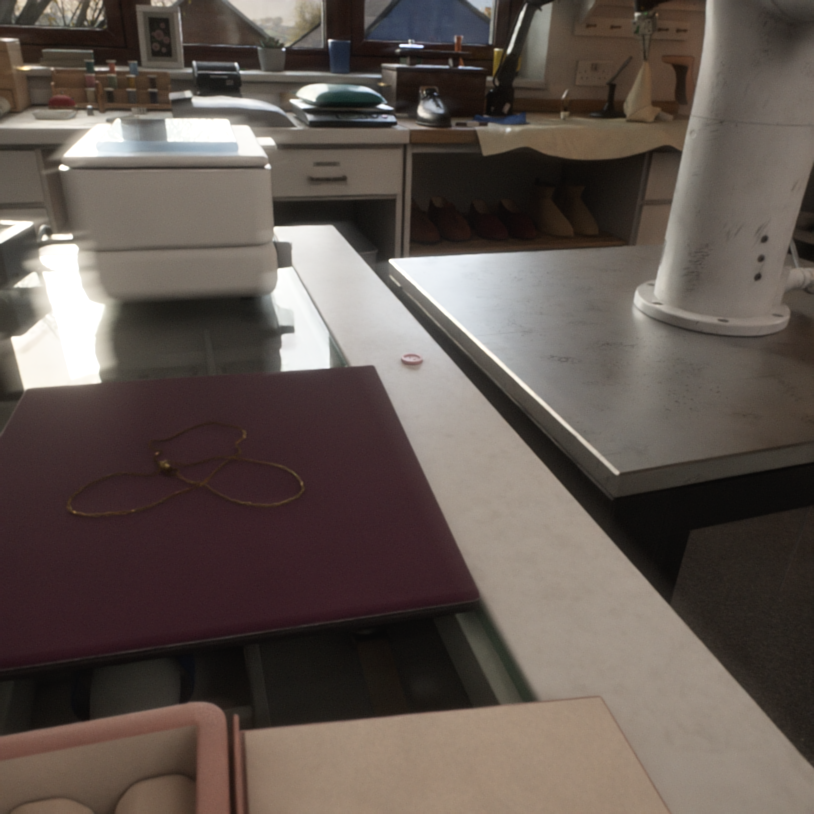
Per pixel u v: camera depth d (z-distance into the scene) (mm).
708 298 560
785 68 485
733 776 204
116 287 511
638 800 187
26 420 357
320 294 577
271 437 350
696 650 247
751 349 530
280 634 242
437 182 2572
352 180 1939
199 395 388
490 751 193
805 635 1513
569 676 234
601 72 2591
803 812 195
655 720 220
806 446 405
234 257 524
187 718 173
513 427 486
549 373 477
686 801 197
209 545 274
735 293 552
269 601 248
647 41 2245
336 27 2458
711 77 512
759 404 446
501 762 190
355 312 542
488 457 358
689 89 2481
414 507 301
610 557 290
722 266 545
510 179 2652
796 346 539
